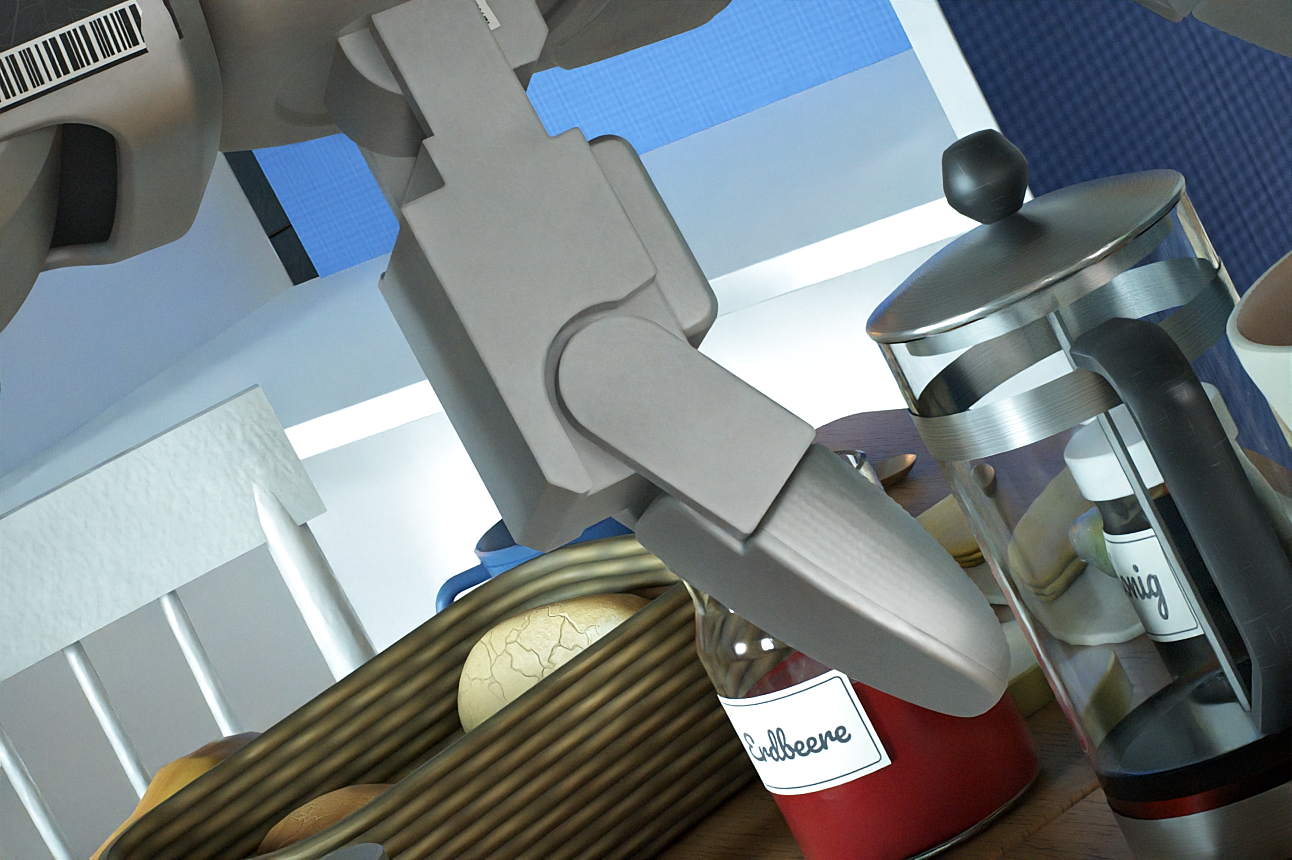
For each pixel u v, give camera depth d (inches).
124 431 121.44
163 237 16.25
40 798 82.89
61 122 14.94
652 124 122.73
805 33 117.67
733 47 119.48
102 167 17.00
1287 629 38.77
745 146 113.49
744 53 119.35
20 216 15.13
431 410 101.76
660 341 15.53
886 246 90.65
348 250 133.02
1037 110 88.38
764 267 93.05
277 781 55.86
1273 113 95.59
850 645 15.73
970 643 15.54
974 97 87.05
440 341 15.88
